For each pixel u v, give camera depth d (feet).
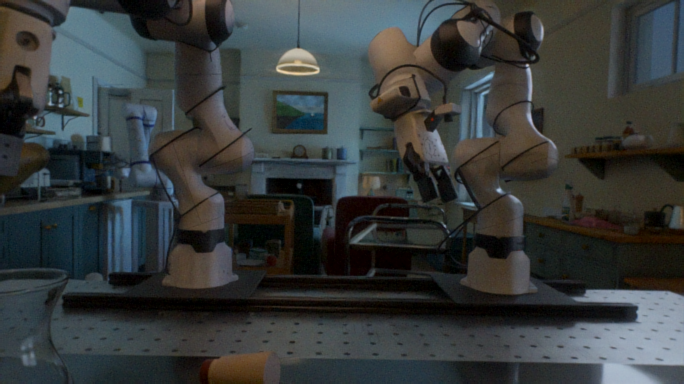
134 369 2.380
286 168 19.849
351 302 3.433
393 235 8.483
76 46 14.412
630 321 3.387
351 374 2.376
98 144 14.388
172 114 16.139
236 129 3.704
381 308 3.442
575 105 11.309
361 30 16.792
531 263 10.141
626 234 7.503
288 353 2.682
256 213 8.957
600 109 10.332
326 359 2.559
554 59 12.324
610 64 10.064
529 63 3.591
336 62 19.888
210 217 3.658
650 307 3.767
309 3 14.209
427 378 2.348
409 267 13.077
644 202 8.927
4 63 1.487
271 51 19.676
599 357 2.699
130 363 2.451
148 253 16.279
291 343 2.811
